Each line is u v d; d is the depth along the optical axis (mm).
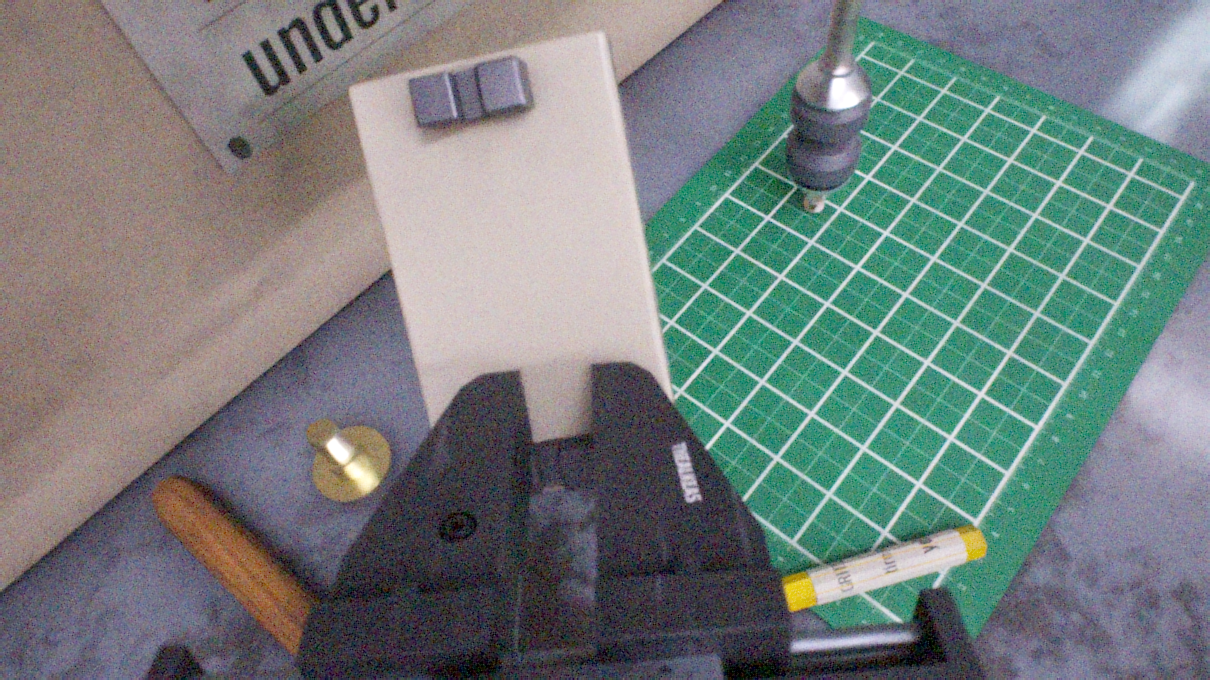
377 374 372
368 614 142
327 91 311
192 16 256
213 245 314
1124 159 386
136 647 317
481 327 217
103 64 246
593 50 197
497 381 203
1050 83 420
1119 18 441
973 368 338
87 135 255
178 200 292
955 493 312
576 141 203
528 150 205
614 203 205
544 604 310
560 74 199
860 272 369
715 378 349
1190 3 441
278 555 331
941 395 334
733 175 407
